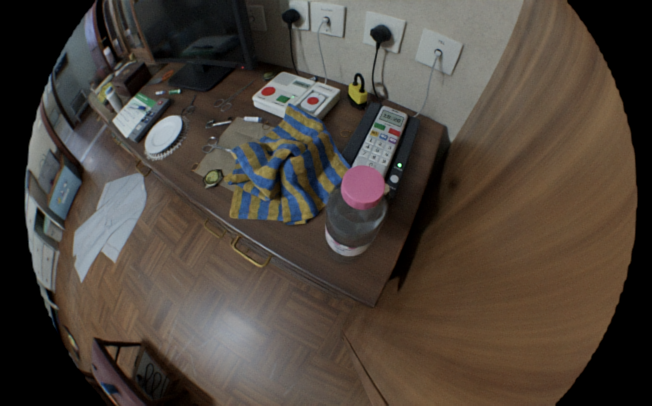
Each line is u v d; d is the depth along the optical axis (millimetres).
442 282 238
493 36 271
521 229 133
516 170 171
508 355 78
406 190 420
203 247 1131
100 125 1643
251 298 1029
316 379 860
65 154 1101
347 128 483
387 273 354
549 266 85
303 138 454
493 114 283
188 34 429
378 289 342
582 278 52
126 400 300
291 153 381
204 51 476
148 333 871
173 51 503
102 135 1560
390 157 393
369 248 372
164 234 1149
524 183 150
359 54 470
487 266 161
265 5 433
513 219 150
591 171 64
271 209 394
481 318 129
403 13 335
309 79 544
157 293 990
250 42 431
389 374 214
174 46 482
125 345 678
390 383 195
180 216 1204
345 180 185
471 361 108
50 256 743
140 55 820
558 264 77
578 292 51
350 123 490
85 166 1386
